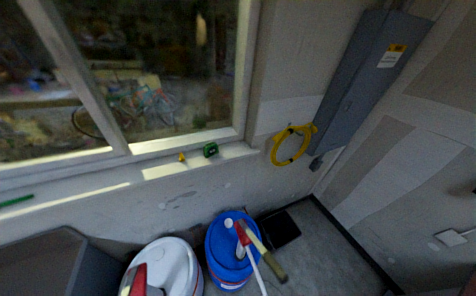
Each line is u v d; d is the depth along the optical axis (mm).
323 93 749
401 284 1166
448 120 810
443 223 901
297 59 560
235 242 894
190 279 734
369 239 1321
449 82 783
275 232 1502
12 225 486
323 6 479
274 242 1428
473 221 801
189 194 792
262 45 516
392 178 1084
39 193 495
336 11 508
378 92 772
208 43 5522
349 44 612
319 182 1701
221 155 715
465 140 774
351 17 548
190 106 3896
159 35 4941
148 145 674
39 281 531
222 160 688
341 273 1301
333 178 1531
